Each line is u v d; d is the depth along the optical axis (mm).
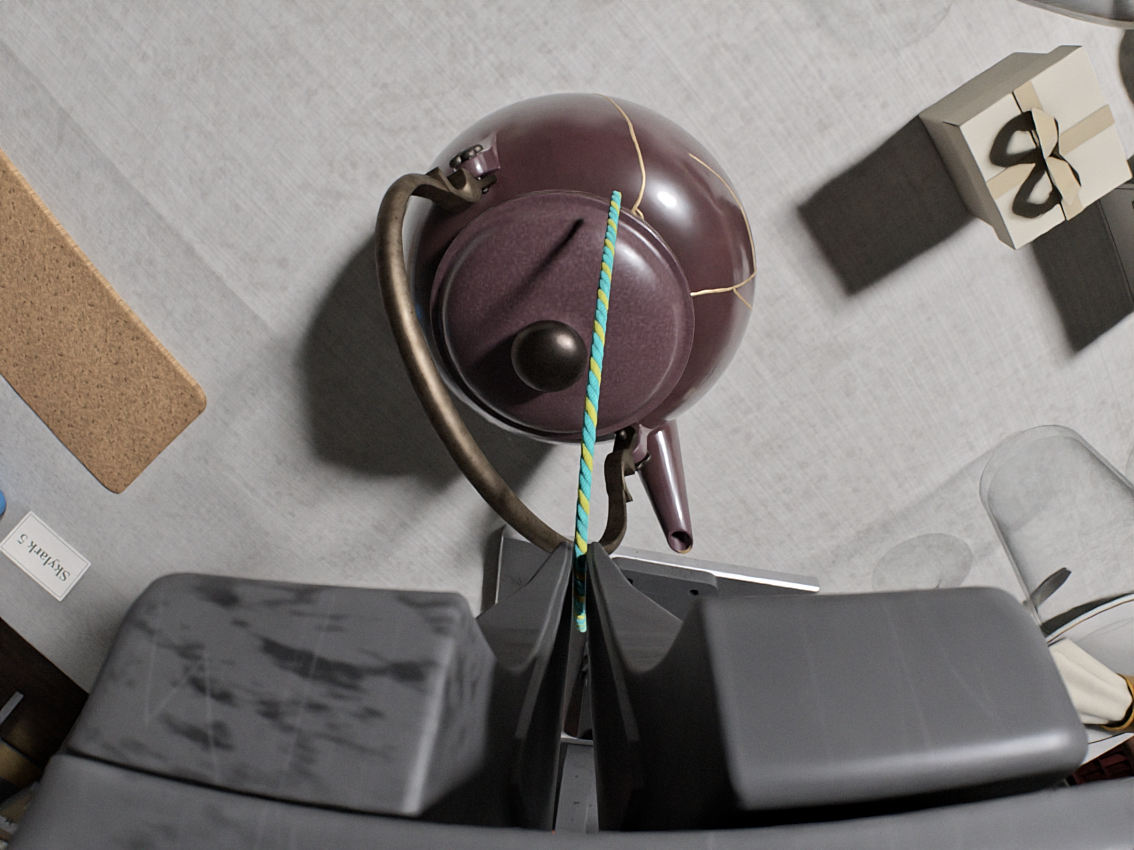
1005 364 283
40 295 334
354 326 321
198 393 355
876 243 264
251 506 405
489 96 254
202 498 410
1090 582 348
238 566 442
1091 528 326
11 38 254
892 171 247
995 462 312
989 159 196
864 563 360
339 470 375
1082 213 239
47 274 325
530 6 233
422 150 270
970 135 193
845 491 335
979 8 205
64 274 323
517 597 95
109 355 350
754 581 362
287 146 275
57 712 2681
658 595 363
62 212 306
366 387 340
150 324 339
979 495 325
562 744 342
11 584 544
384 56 249
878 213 257
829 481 333
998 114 187
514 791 51
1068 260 251
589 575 115
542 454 348
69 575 466
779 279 279
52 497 445
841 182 253
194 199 294
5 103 274
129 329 337
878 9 214
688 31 231
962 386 293
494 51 244
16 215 306
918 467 321
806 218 263
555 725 97
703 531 362
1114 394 280
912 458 318
